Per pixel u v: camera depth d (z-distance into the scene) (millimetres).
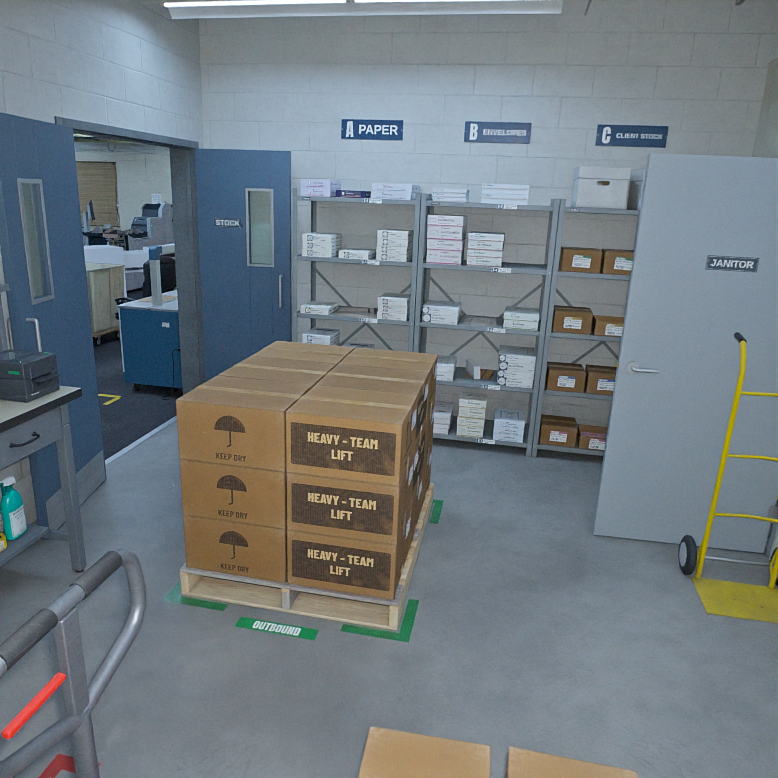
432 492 3760
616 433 3357
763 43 3999
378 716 2252
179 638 2603
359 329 5078
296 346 3612
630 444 3361
